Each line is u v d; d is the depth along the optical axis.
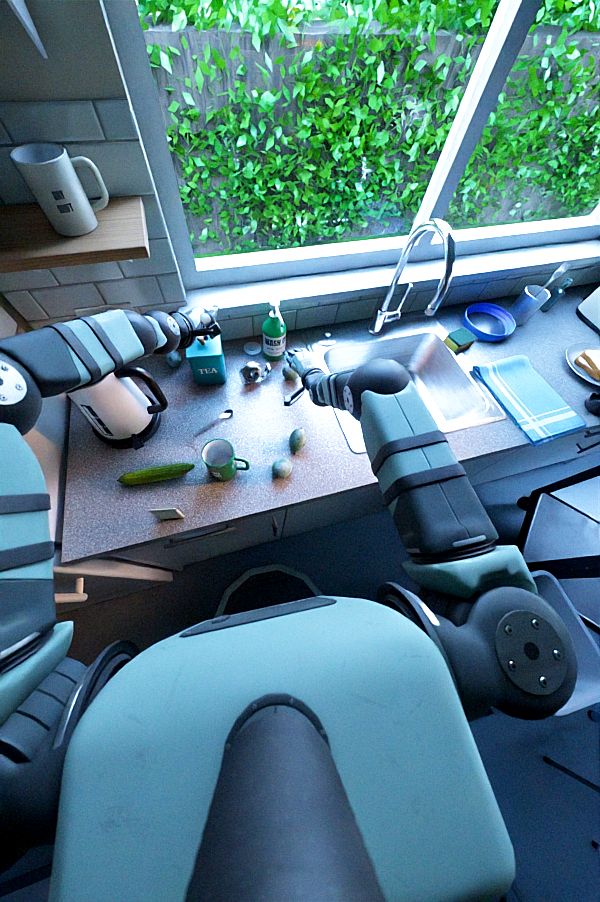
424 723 0.178
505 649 0.217
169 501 0.687
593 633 1.411
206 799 0.159
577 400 0.888
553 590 1.045
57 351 0.278
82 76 0.433
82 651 1.288
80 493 0.686
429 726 0.178
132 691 0.187
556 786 1.158
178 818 0.156
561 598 1.023
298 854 0.075
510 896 1.023
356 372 0.361
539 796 1.143
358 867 0.077
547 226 0.986
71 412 0.787
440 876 0.150
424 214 0.841
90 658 1.278
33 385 0.248
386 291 0.896
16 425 0.237
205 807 0.158
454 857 0.154
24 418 0.240
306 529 1.359
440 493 0.278
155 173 0.595
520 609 0.229
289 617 0.234
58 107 0.449
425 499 0.276
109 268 0.663
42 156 0.446
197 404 0.818
